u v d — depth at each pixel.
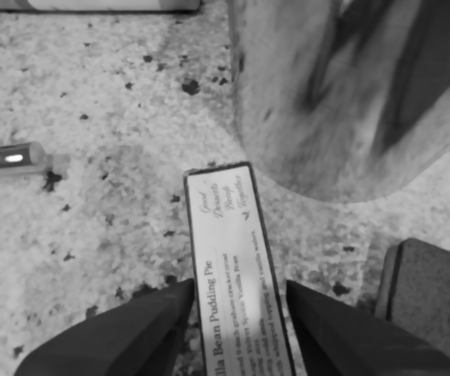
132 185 0.247
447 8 0.097
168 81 0.300
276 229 0.228
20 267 0.217
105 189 0.246
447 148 0.180
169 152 0.261
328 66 0.131
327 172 0.198
